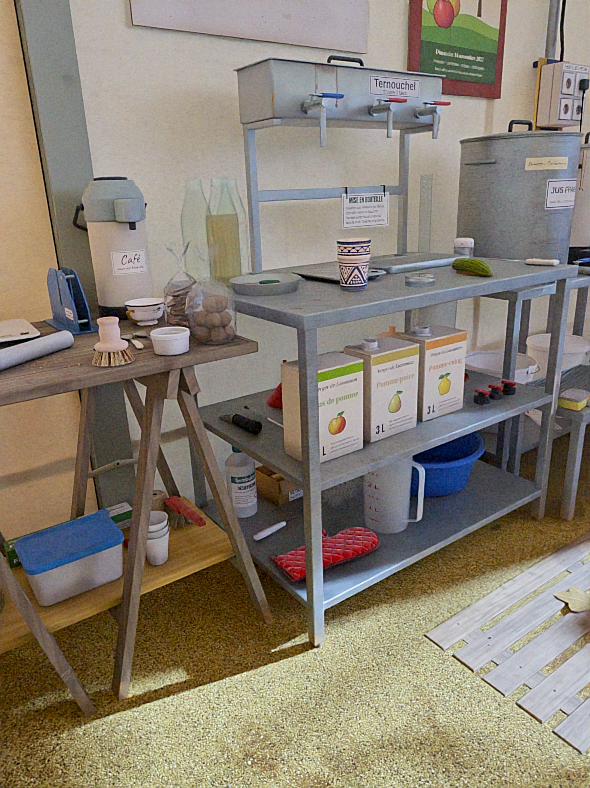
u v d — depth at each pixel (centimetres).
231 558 148.9
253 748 117.5
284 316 119.1
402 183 194.8
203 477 181.7
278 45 176.6
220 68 168.3
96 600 128.8
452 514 175.2
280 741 118.8
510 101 242.0
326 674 134.7
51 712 127.5
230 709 126.6
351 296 131.1
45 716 126.6
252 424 155.5
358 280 137.1
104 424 168.2
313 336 117.6
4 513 164.1
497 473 198.8
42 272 153.6
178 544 148.2
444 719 122.3
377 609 154.8
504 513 177.6
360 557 156.6
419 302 131.4
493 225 193.2
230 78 170.7
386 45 199.1
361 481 196.9
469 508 178.1
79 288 133.2
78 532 135.4
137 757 116.6
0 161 142.1
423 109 170.2
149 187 164.8
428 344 153.4
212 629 149.9
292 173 190.3
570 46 254.4
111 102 153.2
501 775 110.3
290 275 147.7
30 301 153.9
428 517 174.1
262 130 180.7
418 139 217.9
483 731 119.3
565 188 188.5
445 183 231.7
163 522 136.5
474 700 126.5
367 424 147.6
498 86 232.0
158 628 151.0
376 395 145.1
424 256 181.4
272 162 185.4
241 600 160.2
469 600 156.8
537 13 238.0
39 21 134.9
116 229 138.5
